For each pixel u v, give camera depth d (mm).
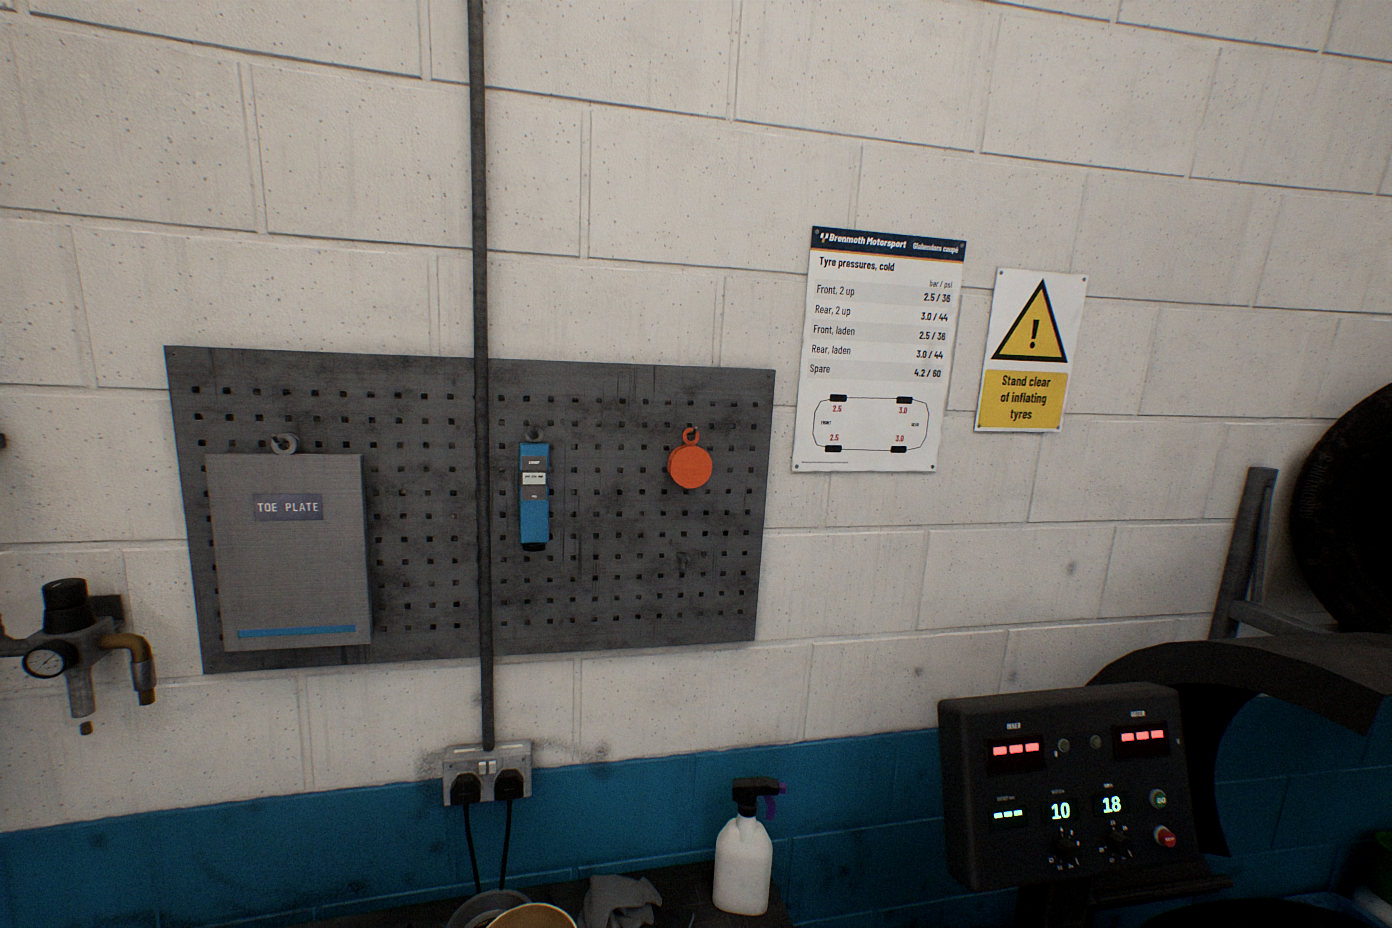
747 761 1255
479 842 1162
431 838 1139
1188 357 1283
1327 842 1716
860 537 1202
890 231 1087
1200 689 1406
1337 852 1730
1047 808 965
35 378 865
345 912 1133
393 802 1108
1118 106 1132
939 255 1112
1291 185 1248
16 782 968
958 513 1240
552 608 1075
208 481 884
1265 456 1384
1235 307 1285
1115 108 1131
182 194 857
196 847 1049
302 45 851
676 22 944
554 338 1003
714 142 993
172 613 964
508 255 964
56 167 824
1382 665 951
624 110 957
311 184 885
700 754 1231
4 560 903
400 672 1062
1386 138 1270
